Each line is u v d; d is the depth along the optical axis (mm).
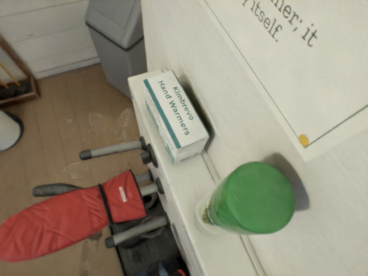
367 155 132
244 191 176
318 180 176
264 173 183
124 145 584
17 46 1638
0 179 1610
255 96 218
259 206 172
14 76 1847
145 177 860
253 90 217
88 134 1789
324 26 128
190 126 336
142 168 1711
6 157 1674
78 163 1693
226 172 359
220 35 240
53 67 1922
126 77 1652
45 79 1962
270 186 179
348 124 134
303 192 198
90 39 1828
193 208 375
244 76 224
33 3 1435
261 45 182
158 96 353
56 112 1845
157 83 362
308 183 188
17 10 1435
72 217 461
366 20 108
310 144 168
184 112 345
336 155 152
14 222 442
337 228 174
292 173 203
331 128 146
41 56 1785
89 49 1909
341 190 158
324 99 144
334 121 143
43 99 1884
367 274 162
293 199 177
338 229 173
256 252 352
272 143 217
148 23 505
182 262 774
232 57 232
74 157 1709
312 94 151
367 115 122
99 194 497
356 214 153
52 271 1414
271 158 227
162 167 402
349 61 122
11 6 1403
